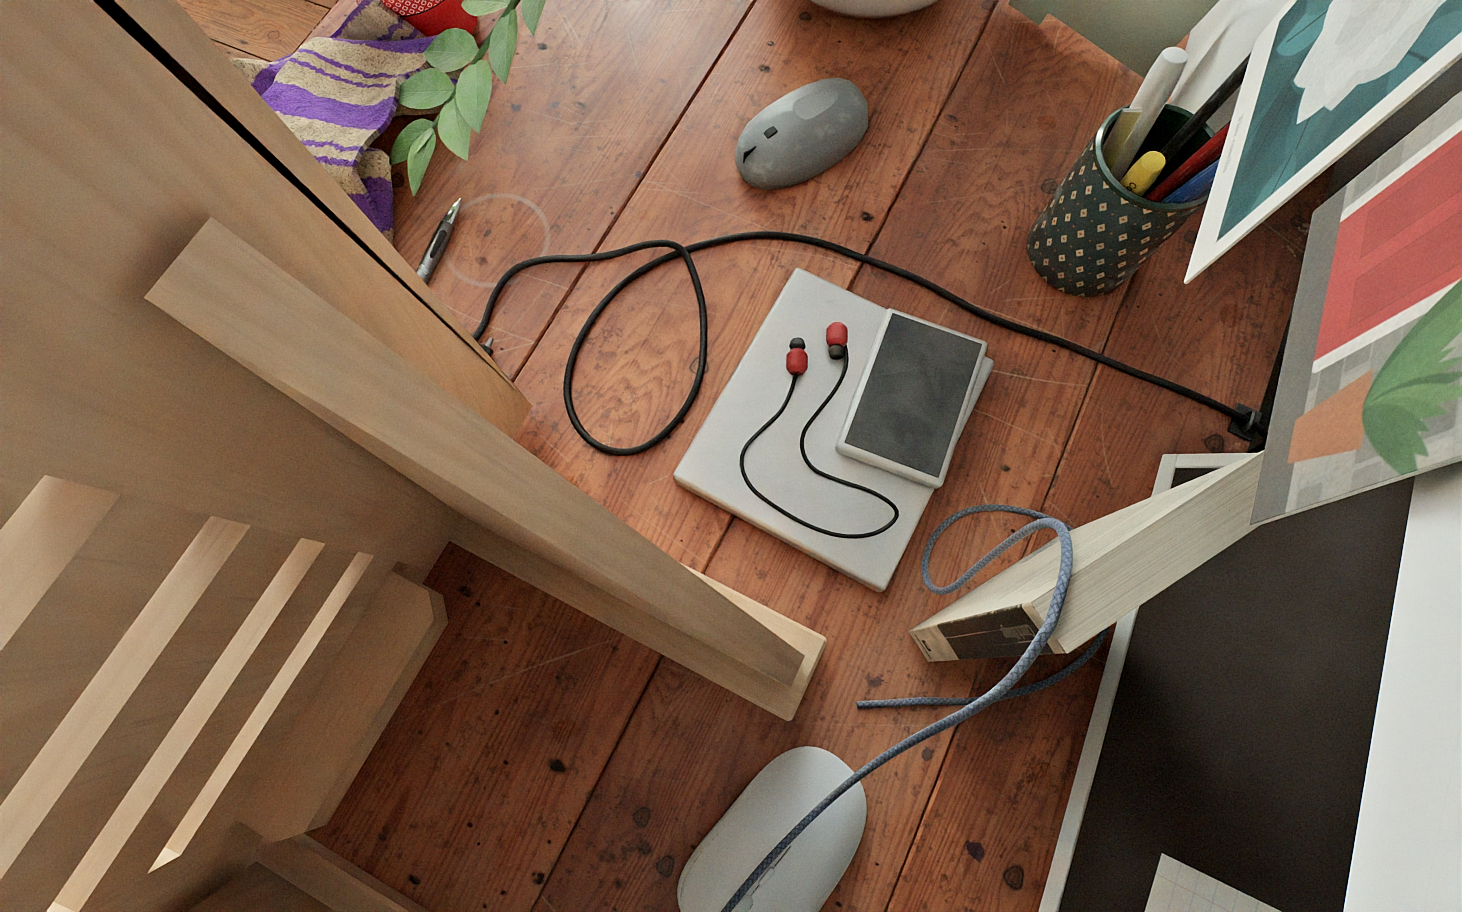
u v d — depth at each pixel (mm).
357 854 394
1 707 152
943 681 420
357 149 457
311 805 323
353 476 258
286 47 1516
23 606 146
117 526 157
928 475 425
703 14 566
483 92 451
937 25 562
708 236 507
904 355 447
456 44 471
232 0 1554
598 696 418
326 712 335
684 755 409
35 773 189
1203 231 250
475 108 452
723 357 480
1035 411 469
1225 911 324
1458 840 97
